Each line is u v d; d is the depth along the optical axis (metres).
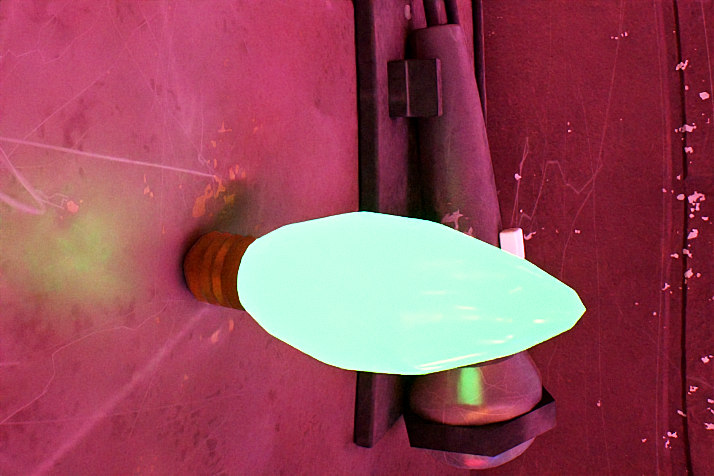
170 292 0.127
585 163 0.319
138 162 0.124
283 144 0.169
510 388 0.175
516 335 0.084
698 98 0.283
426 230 0.101
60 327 0.103
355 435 0.189
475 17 0.354
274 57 0.170
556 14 0.342
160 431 0.119
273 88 0.167
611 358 0.288
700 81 0.284
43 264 0.103
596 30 0.325
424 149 0.214
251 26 0.162
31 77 0.106
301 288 0.102
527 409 0.172
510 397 0.173
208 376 0.133
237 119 0.153
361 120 0.207
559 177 0.327
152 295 0.122
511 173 0.346
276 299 0.106
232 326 0.142
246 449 0.141
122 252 0.117
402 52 0.228
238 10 0.158
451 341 0.088
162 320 0.124
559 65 0.337
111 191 0.117
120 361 0.113
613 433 0.278
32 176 0.103
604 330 0.294
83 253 0.110
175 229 0.130
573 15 0.335
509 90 0.354
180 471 0.121
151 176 0.126
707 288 0.264
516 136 0.347
